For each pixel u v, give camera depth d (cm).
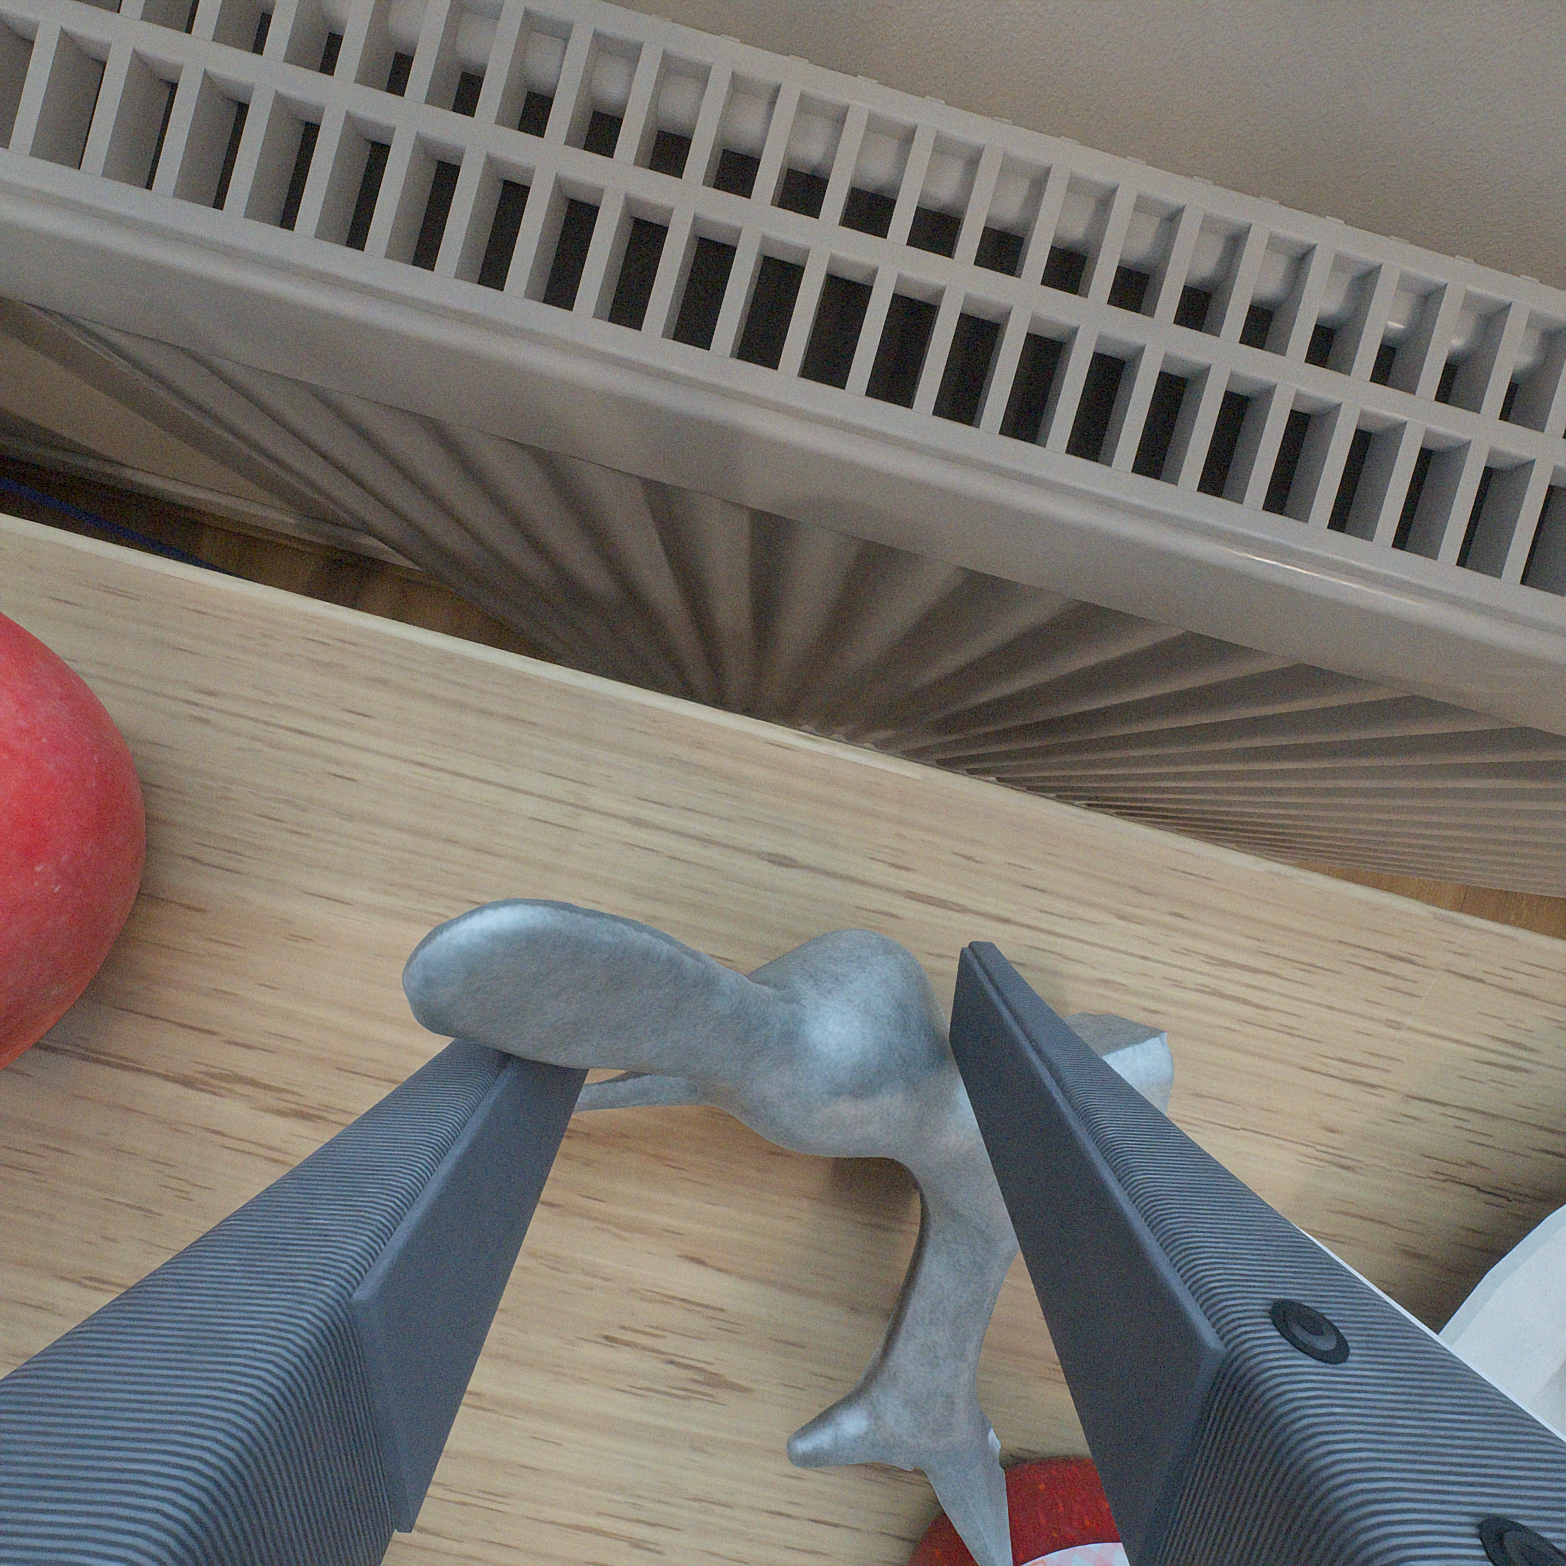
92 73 13.2
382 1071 11.6
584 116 13.3
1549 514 14.1
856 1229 11.9
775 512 17.2
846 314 13.7
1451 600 13.6
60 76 12.7
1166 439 13.9
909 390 13.8
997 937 11.8
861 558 20.3
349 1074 11.6
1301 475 13.8
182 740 11.4
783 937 11.7
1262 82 13.7
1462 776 24.3
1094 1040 10.3
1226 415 14.0
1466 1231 12.1
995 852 11.8
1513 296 13.2
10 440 74.9
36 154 12.7
